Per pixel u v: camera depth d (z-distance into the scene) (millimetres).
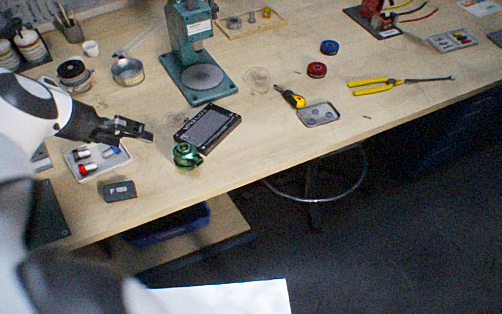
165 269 1498
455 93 1048
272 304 842
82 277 194
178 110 1010
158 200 876
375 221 1794
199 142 923
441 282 1635
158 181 901
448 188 1882
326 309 1584
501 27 1218
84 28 1192
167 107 1015
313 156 969
